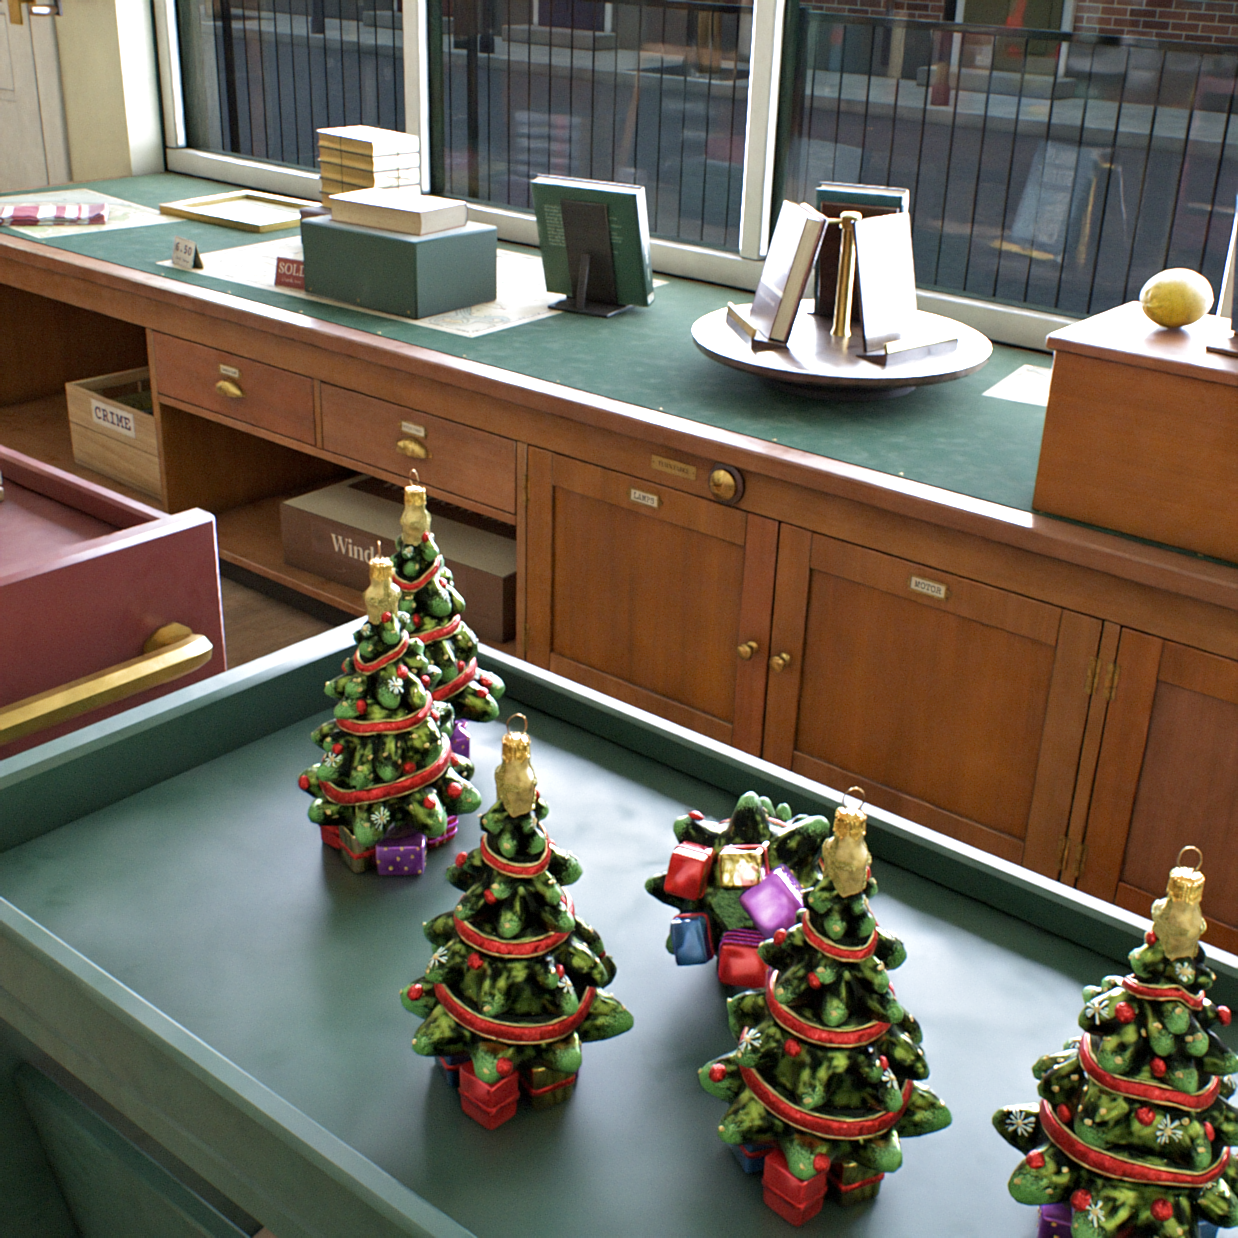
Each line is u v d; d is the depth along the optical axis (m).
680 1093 0.638
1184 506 1.929
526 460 2.593
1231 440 1.868
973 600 2.122
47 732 1.051
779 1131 0.566
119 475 3.577
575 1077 0.642
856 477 2.163
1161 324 2.002
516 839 0.588
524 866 0.592
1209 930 2.043
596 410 2.423
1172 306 1.974
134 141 4.164
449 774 0.770
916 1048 0.568
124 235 3.472
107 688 1.004
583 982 0.610
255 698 0.884
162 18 4.086
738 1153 0.602
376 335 2.771
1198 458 1.900
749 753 2.468
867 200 2.536
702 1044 0.666
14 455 1.249
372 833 0.740
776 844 0.675
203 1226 0.736
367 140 3.245
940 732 2.231
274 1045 0.658
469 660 0.856
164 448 3.271
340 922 0.737
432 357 2.652
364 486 3.230
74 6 4.127
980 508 2.066
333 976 0.700
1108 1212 0.529
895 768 2.302
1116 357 1.919
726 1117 0.570
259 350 2.959
